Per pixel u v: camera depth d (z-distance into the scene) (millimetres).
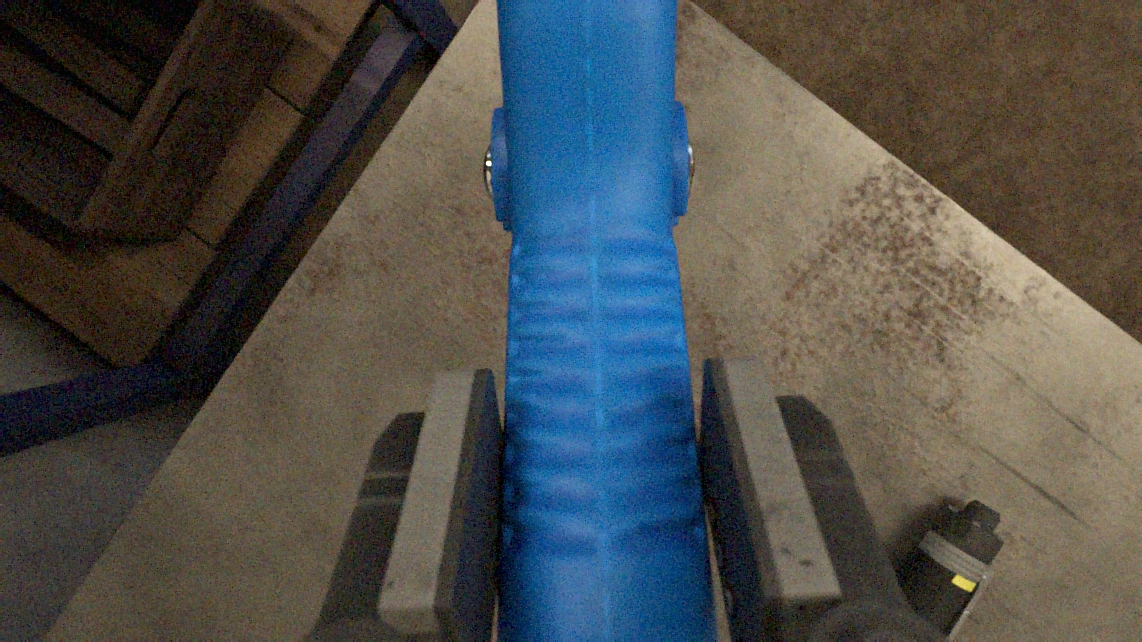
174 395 999
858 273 341
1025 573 351
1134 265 1076
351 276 356
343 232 354
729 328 347
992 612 354
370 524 79
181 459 371
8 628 652
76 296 971
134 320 970
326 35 915
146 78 918
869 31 1063
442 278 353
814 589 64
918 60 1063
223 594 378
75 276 969
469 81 342
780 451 78
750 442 79
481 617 80
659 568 85
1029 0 1046
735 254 343
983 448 346
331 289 357
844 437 350
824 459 83
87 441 928
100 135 903
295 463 368
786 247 342
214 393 366
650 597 84
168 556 377
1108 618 351
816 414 88
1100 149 1061
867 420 348
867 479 351
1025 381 342
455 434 83
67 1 888
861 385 346
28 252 969
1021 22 1049
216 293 980
